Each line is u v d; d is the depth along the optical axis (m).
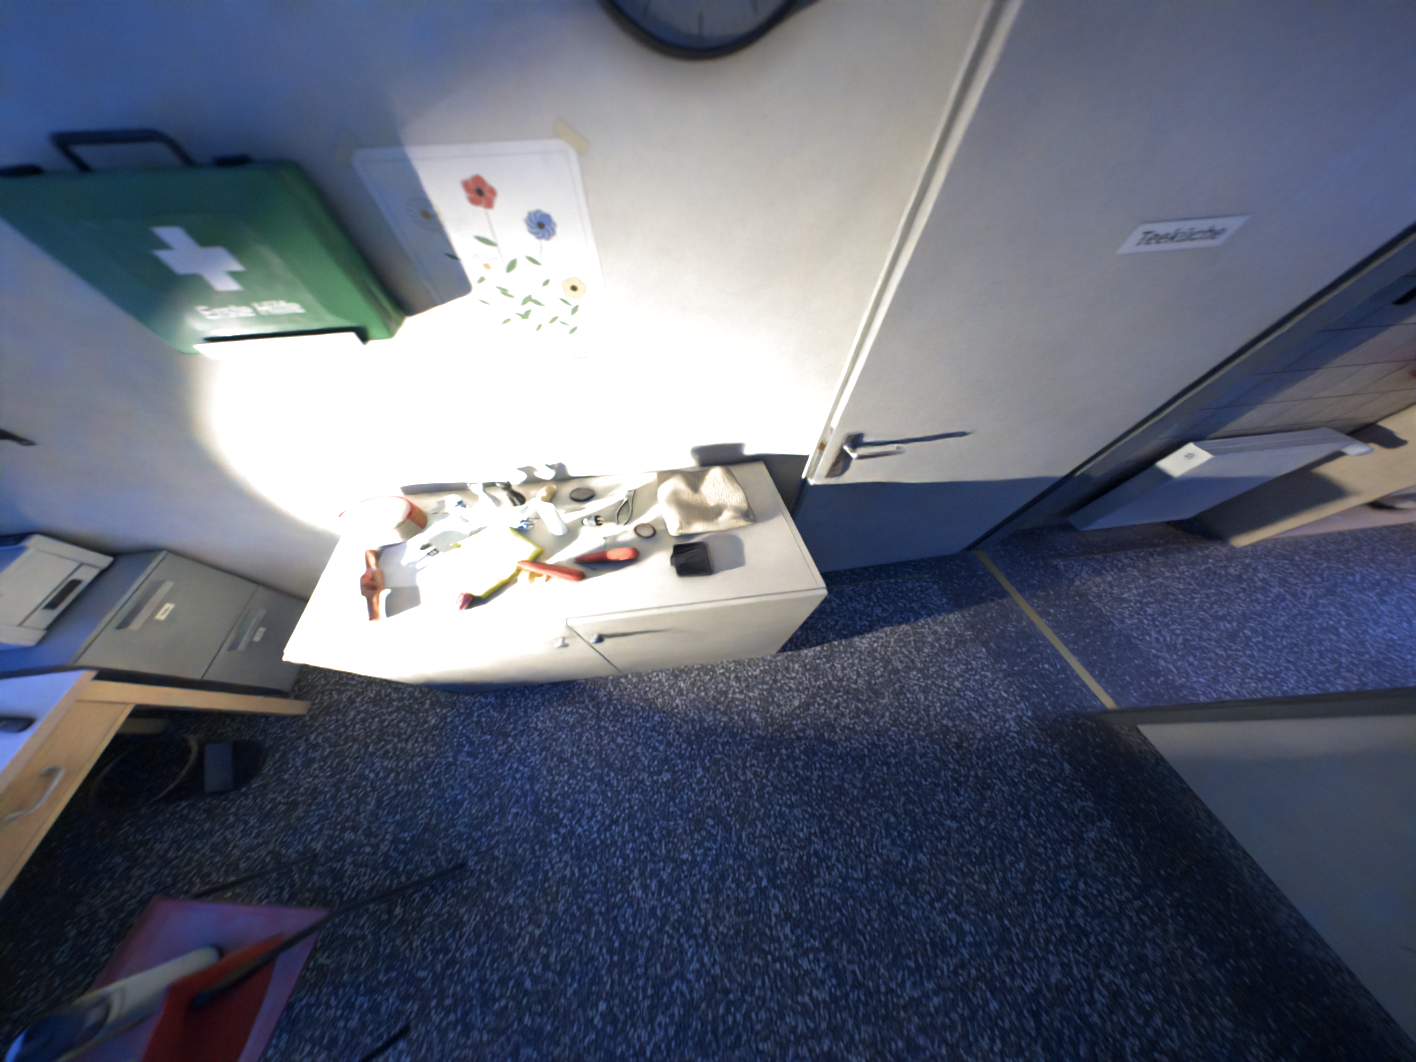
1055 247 0.658
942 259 0.647
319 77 0.483
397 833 1.315
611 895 1.201
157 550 1.305
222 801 1.388
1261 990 1.045
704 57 0.485
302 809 1.367
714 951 1.119
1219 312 0.839
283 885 1.237
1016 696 1.546
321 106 0.504
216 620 1.402
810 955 1.109
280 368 0.805
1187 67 0.482
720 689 1.594
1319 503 1.706
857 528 1.539
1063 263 0.686
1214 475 1.545
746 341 0.882
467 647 0.974
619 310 0.784
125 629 1.166
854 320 0.868
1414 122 0.574
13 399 0.793
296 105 0.501
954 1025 1.021
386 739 1.506
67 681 0.983
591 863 1.252
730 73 0.522
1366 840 0.940
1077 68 0.468
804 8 0.482
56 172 0.503
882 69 0.536
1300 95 0.524
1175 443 1.499
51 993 1.101
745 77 0.527
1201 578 1.870
